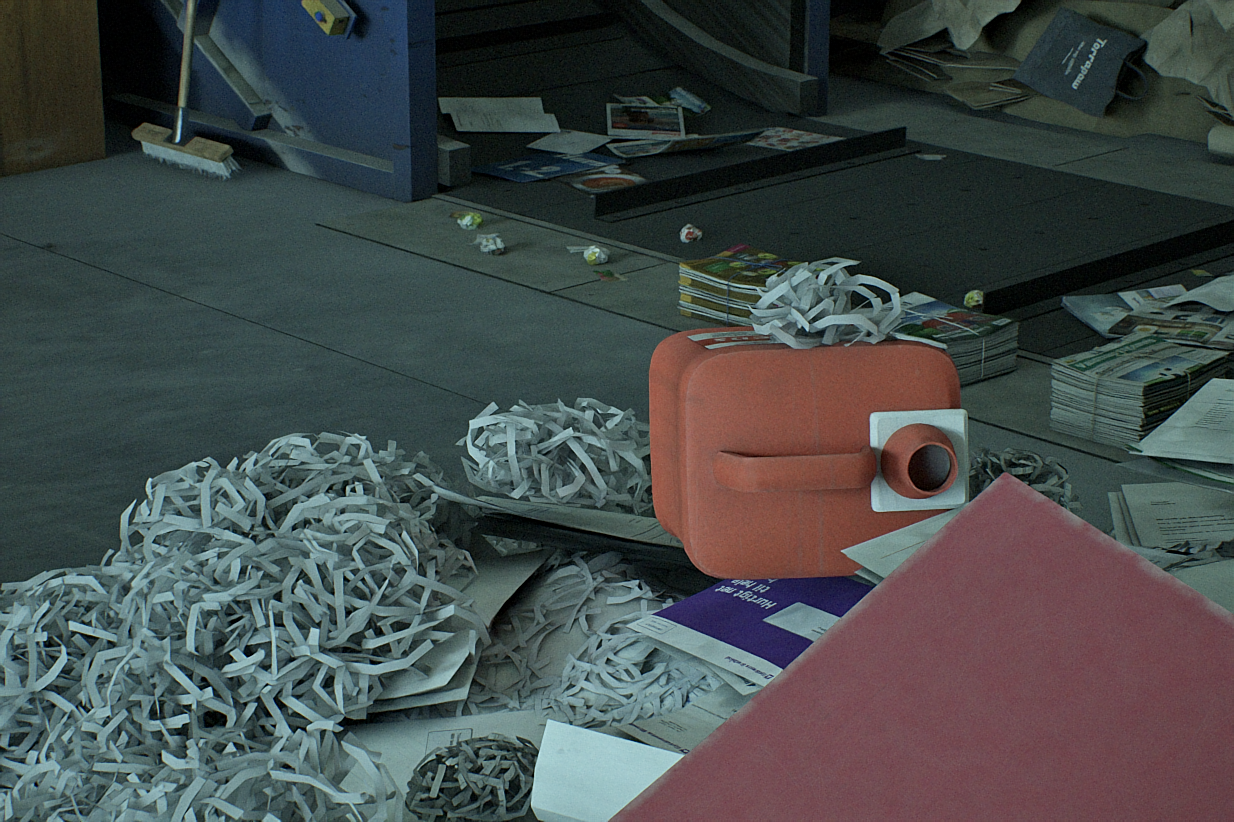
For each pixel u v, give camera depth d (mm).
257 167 6718
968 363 4916
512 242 5957
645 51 7595
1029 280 5401
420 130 6298
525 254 5853
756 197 6361
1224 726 1573
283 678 2122
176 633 2212
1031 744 1620
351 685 2129
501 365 5063
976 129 7166
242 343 5202
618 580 2305
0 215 6221
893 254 5839
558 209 6237
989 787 1609
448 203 6318
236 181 6566
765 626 2108
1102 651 1651
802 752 1687
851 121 7263
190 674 2185
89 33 6690
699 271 5309
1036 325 5297
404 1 6178
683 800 1694
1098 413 4593
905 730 1668
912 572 1759
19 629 2252
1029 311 5375
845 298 2065
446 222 6136
